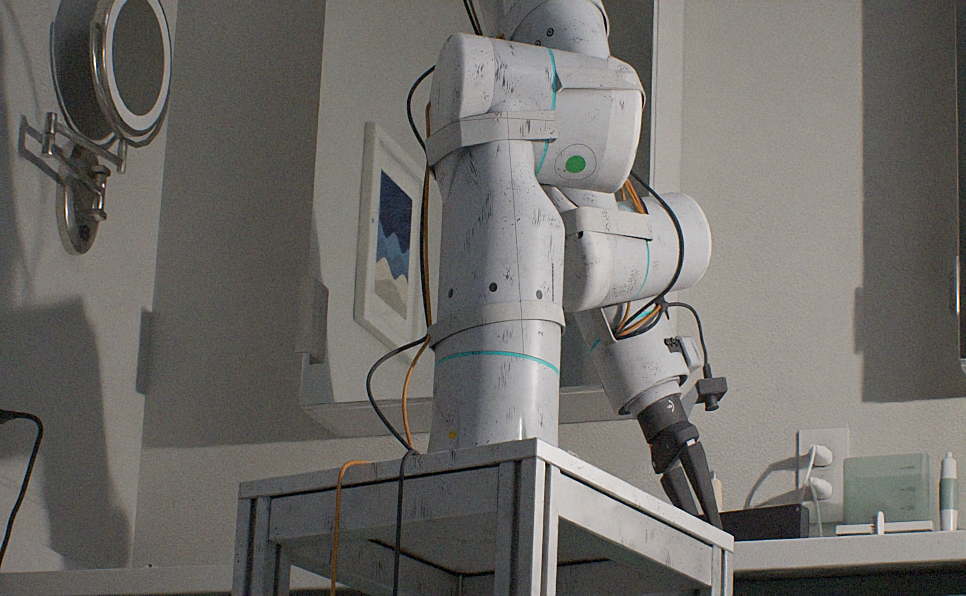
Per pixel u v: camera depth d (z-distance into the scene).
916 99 3.425
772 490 3.353
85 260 3.614
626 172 2.531
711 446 3.402
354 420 3.533
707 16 3.578
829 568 2.718
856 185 3.424
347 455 3.604
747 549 2.751
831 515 3.307
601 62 2.537
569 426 3.487
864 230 3.403
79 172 3.507
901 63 3.447
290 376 3.673
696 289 3.472
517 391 2.402
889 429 3.314
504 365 2.406
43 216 3.510
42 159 3.516
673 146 3.496
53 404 3.506
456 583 2.602
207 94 3.861
